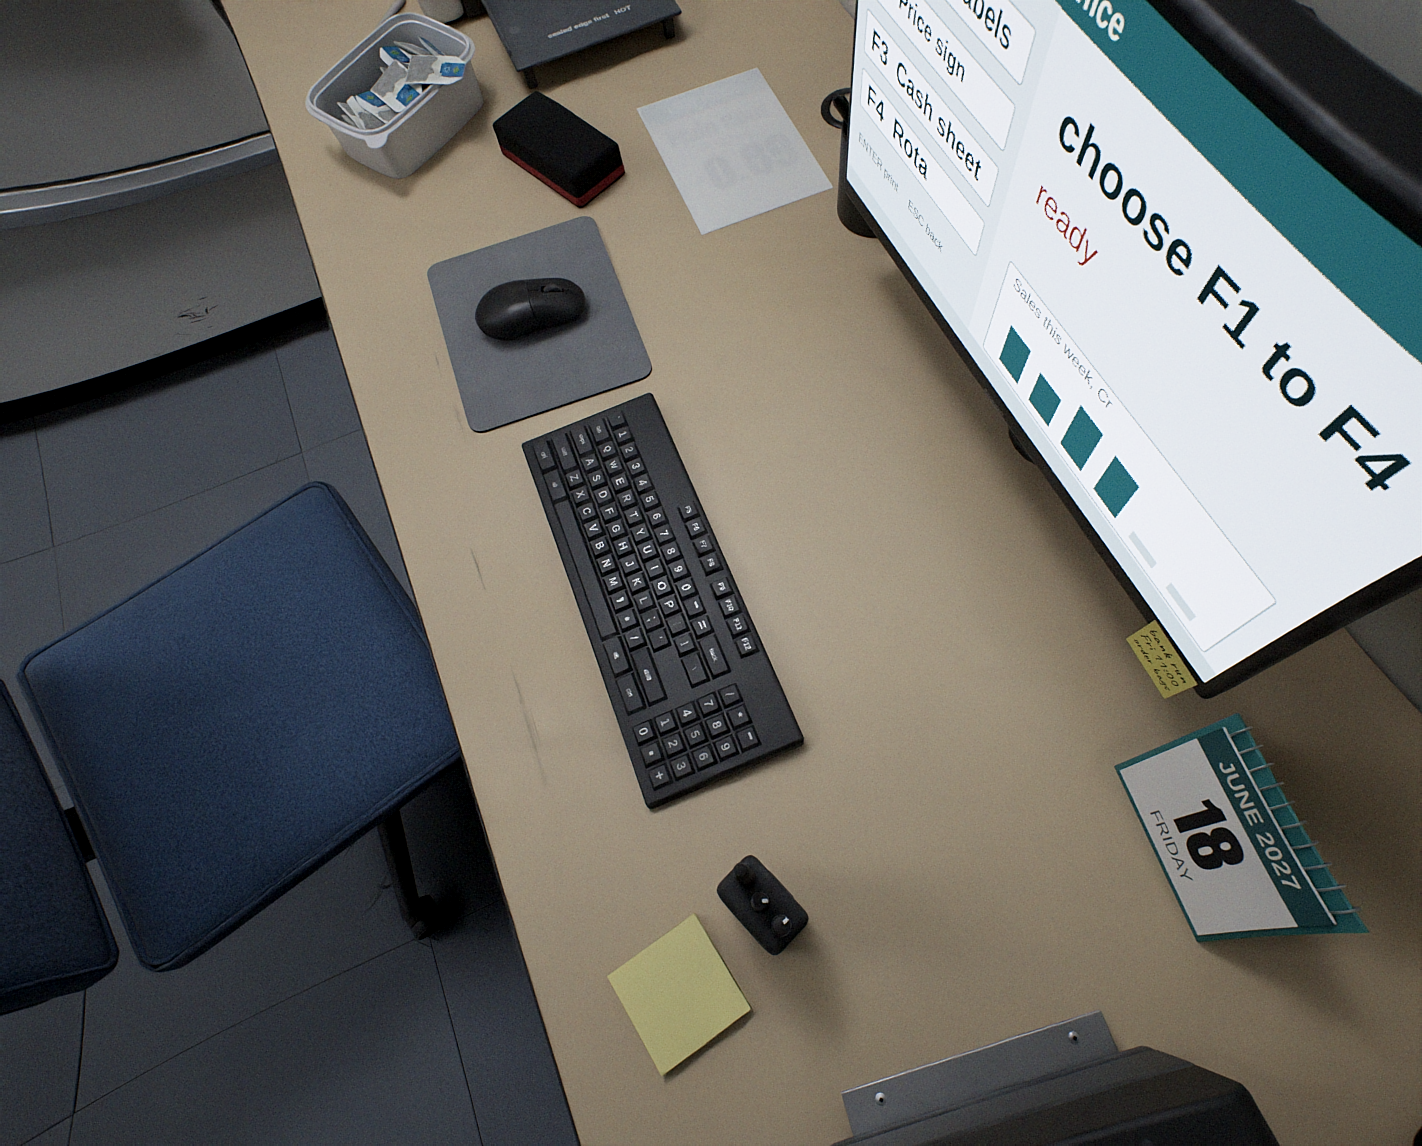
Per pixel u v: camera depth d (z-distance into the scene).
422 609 0.741
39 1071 1.307
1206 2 0.364
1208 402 0.443
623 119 0.972
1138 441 0.512
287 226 1.587
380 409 0.831
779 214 0.896
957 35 0.517
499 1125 1.221
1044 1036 0.575
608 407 0.814
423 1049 1.266
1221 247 0.394
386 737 0.988
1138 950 0.595
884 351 0.816
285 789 0.969
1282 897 0.519
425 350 0.857
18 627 1.603
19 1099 1.297
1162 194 0.414
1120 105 0.417
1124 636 0.686
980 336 0.641
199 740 0.998
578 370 0.829
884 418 0.786
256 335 1.834
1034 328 0.568
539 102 0.931
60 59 1.291
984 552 0.724
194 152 1.431
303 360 1.815
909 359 0.810
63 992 0.853
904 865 0.628
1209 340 0.424
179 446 1.747
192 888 0.934
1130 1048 0.572
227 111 1.391
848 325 0.832
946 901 0.616
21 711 1.534
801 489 0.762
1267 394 0.404
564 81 1.005
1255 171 0.363
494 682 0.709
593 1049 0.594
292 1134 1.239
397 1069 1.258
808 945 0.611
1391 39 0.501
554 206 0.925
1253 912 0.541
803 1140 0.564
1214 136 0.375
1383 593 0.391
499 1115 1.225
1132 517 0.551
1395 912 0.596
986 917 0.610
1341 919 0.492
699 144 0.945
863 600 0.715
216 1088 1.271
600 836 0.652
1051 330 0.550
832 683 0.687
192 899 0.930
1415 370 0.335
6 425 1.793
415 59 0.924
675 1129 0.572
